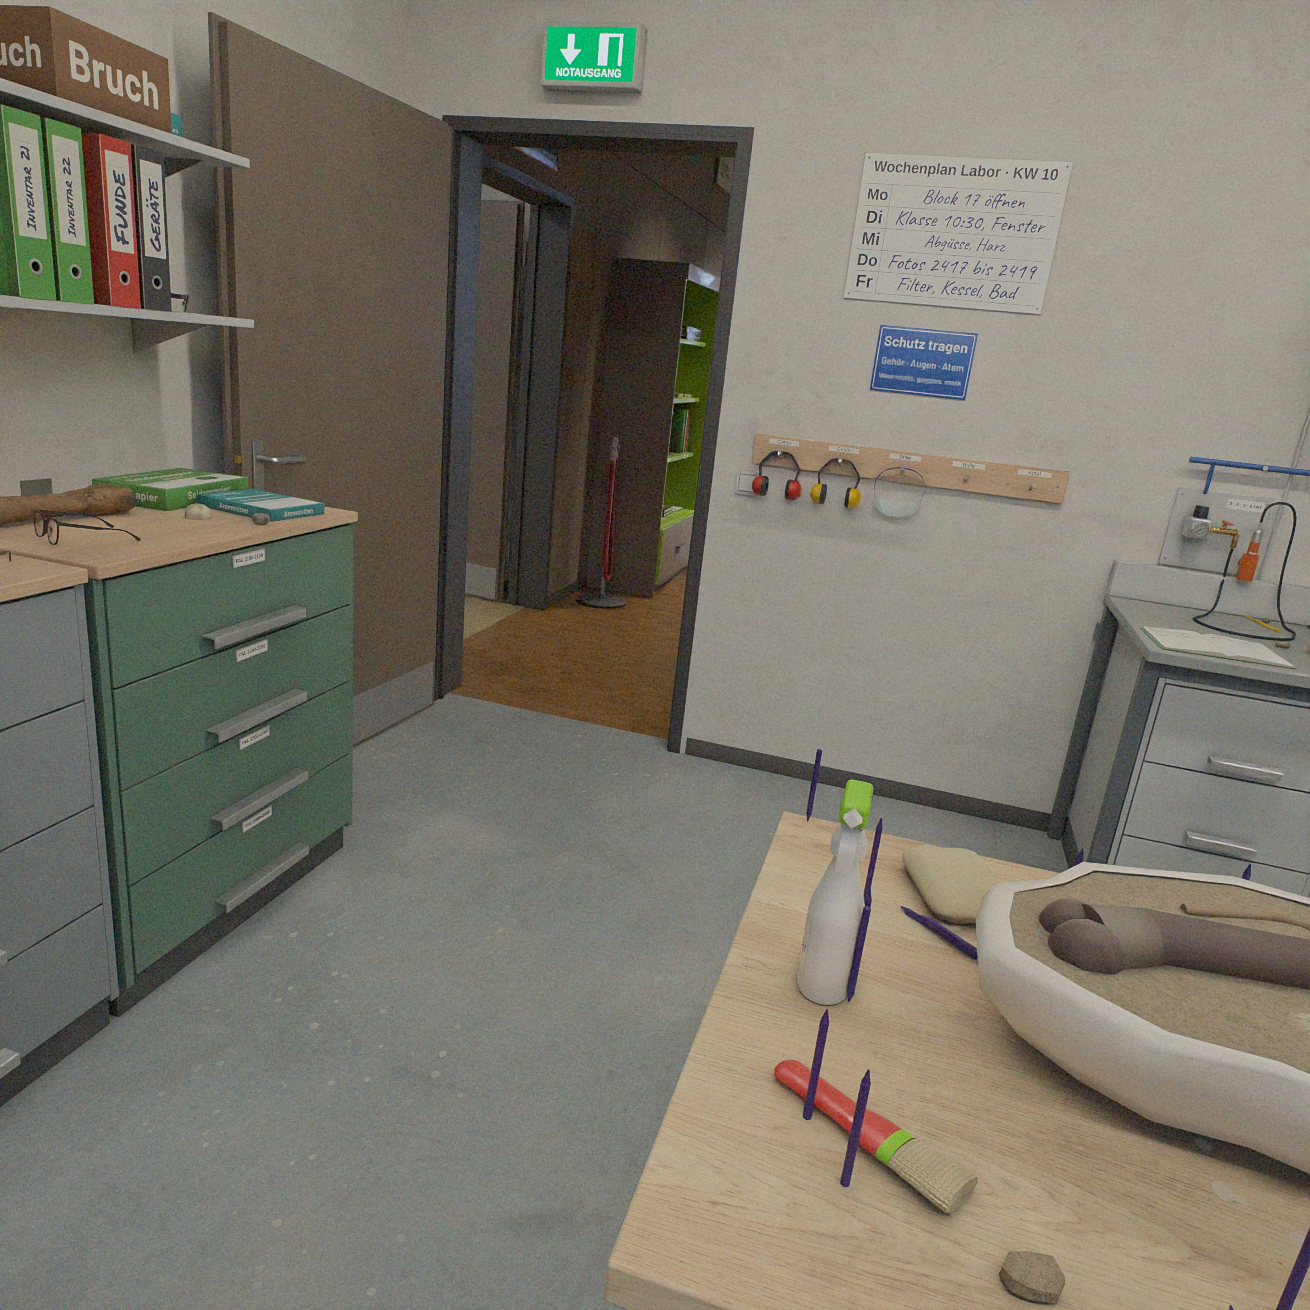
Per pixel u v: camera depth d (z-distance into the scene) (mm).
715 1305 667
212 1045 1927
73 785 1712
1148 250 2727
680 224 6503
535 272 4834
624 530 5805
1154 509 2901
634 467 5679
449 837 2820
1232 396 2762
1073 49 2653
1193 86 2596
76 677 1676
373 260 2922
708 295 6084
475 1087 1890
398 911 2435
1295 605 2808
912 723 3303
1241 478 2810
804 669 3367
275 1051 1929
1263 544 2839
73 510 1969
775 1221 734
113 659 1747
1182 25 2568
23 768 1605
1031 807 3258
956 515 3076
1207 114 2603
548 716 3818
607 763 3440
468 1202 1637
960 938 1111
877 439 3086
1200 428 2807
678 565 6267
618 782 3297
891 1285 692
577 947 2365
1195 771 2433
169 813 1961
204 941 2195
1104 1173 813
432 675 3734
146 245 1987
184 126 2390
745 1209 742
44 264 1776
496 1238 1577
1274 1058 783
